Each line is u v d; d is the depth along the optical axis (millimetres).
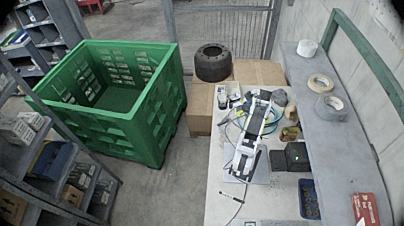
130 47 2041
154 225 1730
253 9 2034
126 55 2146
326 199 586
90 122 1665
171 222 1740
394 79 592
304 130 763
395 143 608
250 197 974
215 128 1248
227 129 1238
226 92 1343
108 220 1770
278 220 822
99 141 1842
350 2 858
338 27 994
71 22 2230
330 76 933
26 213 961
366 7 738
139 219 1768
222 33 3709
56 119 1125
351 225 529
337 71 1024
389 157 634
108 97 2551
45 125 1067
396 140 603
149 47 1985
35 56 2279
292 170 1013
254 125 776
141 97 1478
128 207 1841
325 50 1117
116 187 1876
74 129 1861
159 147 1918
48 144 1277
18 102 2929
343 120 766
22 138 937
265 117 808
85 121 1605
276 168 1015
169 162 2112
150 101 1606
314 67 981
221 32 3735
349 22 844
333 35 1053
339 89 875
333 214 556
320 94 862
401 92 554
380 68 636
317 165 659
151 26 4097
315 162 666
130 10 4783
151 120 1669
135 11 4707
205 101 2052
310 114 796
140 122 1481
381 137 685
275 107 1324
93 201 1704
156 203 1853
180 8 2154
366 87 783
